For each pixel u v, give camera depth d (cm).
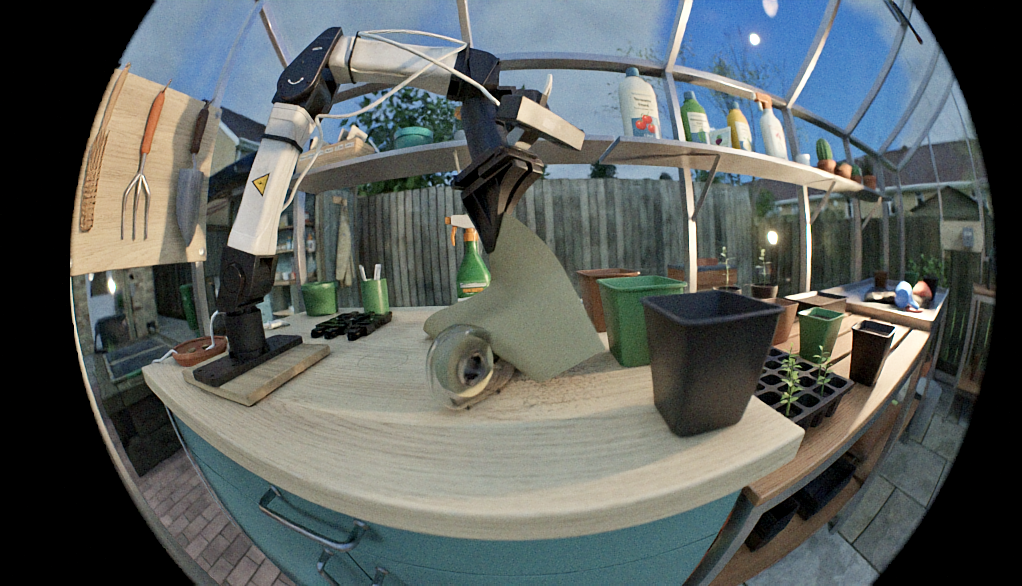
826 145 61.2
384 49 27.5
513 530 11.5
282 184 25.8
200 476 15.2
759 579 27.3
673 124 73.8
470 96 34.1
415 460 15.6
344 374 28.6
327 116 27.2
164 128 14.2
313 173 52.4
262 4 26.8
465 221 63.4
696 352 14.5
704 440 15.4
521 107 24.1
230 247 21.0
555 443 18.0
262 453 11.5
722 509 16.7
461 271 63.4
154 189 15.7
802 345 38.3
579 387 26.5
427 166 64.1
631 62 70.1
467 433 19.4
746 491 17.0
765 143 64.0
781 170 61.6
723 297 21.6
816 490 35.2
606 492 12.6
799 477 14.8
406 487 12.9
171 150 18.2
